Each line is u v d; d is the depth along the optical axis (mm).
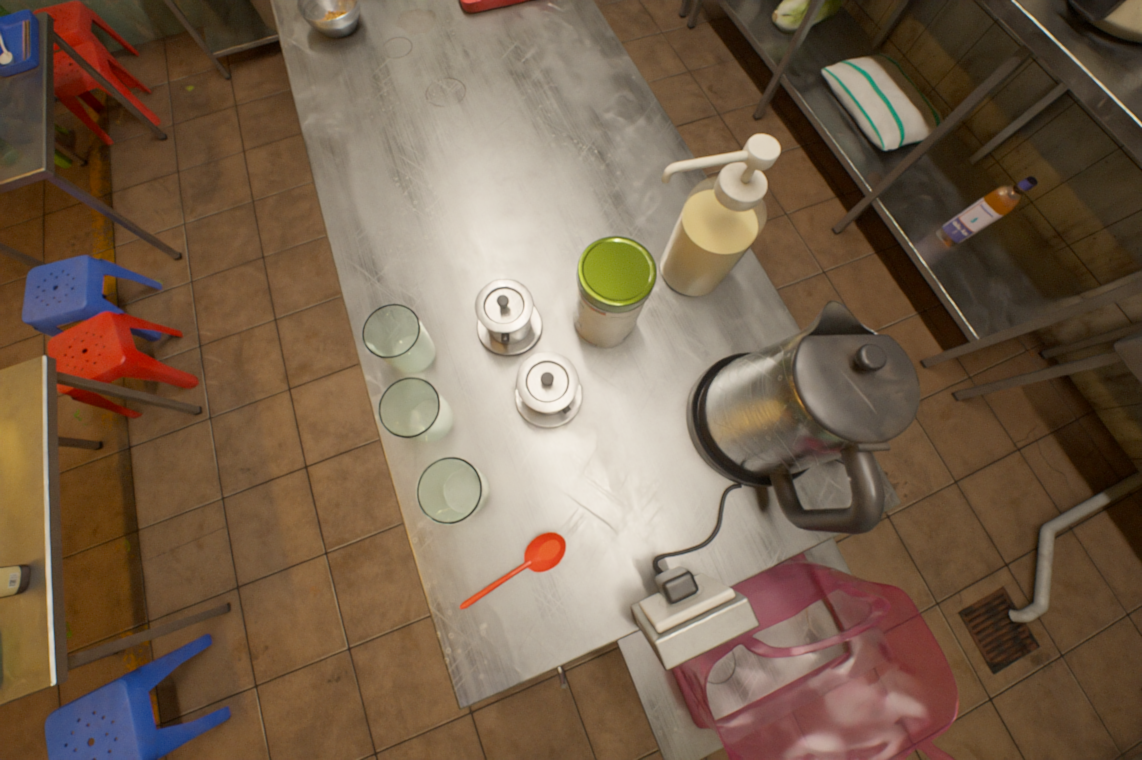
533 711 1159
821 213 1674
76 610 1211
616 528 504
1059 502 1345
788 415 363
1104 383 1388
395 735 1136
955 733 1149
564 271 606
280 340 1482
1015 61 956
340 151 668
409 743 1131
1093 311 1352
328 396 1424
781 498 454
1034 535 1313
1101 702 1172
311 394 1425
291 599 1234
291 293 1537
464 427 538
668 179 397
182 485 1327
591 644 466
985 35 1357
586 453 530
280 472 1345
